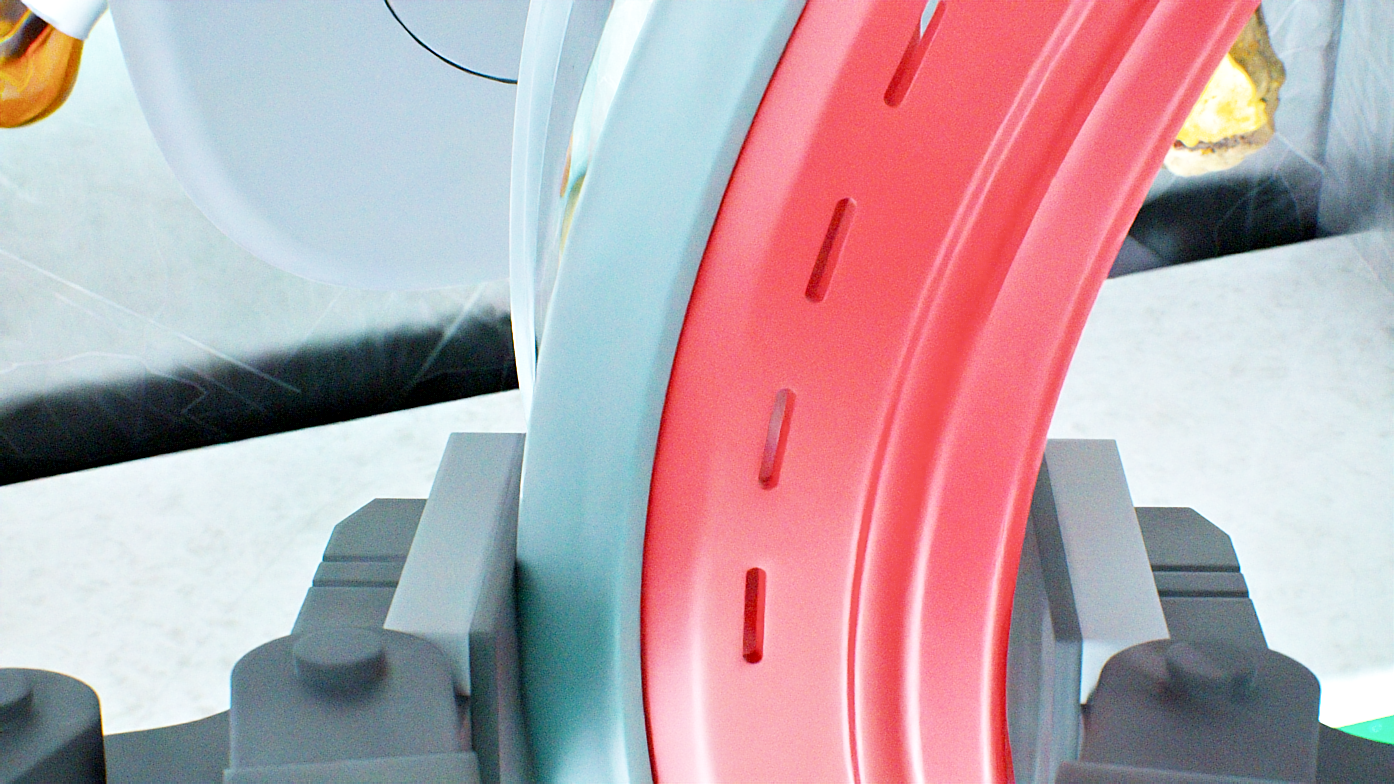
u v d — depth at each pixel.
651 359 0.169
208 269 0.539
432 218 0.363
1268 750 0.152
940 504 0.173
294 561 0.519
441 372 0.568
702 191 0.165
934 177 0.165
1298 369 0.555
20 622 0.509
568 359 0.172
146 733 0.165
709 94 0.163
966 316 0.168
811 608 0.177
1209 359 0.559
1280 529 0.518
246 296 0.545
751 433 0.171
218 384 0.555
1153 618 0.170
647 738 0.183
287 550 0.522
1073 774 0.139
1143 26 0.163
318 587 0.185
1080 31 0.161
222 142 0.349
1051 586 0.175
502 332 0.566
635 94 0.165
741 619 0.177
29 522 0.530
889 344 0.169
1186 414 0.545
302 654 0.160
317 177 0.355
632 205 0.167
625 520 0.174
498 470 0.193
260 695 0.159
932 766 0.181
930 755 0.180
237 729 0.155
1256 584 0.507
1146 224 0.593
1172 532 0.193
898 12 0.160
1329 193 0.593
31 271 0.529
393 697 0.158
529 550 0.179
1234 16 0.160
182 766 0.162
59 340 0.540
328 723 0.155
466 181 0.361
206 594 0.513
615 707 0.180
